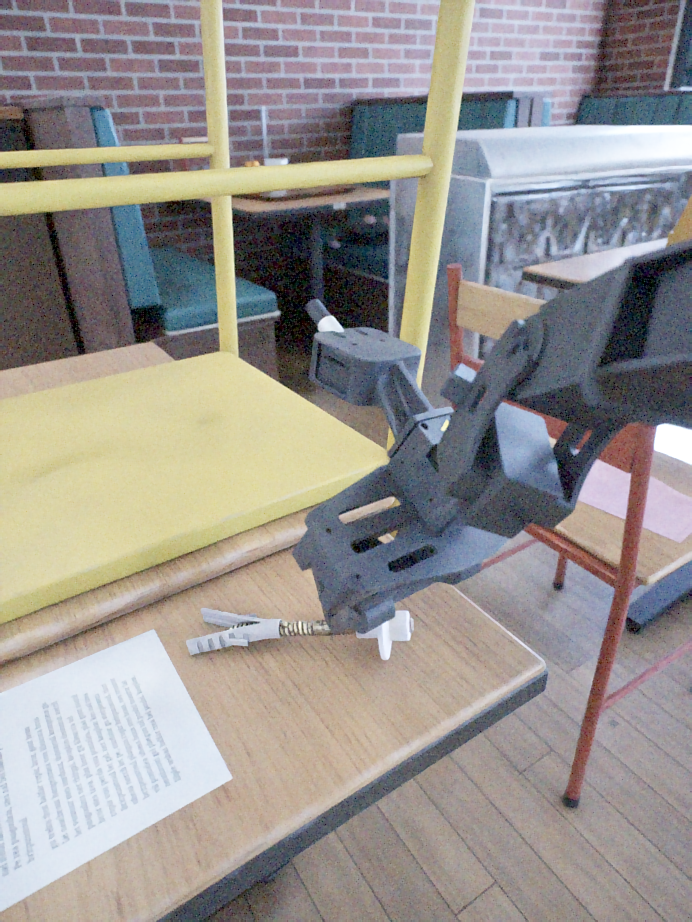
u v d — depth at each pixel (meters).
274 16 3.008
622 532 0.974
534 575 1.591
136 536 0.442
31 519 0.464
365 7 3.226
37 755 0.331
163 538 0.439
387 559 0.284
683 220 1.282
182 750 0.331
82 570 0.411
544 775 1.117
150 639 0.402
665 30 3.846
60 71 2.641
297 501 0.492
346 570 0.271
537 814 1.056
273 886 0.969
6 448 0.566
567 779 1.110
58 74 2.641
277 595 0.436
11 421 0.617
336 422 0.596
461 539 0.312
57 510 0.474
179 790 0.312
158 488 0.498
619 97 4.091
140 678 0.374
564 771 1.123
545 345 0.230
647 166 1.760
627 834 1.025
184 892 0.273
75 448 0.563
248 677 0.373
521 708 1.241
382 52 3.369
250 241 3.381
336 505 0.292
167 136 2.958
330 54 3.222
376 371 0.311
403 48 3.425
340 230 3.082
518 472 0.249
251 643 0.397
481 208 1.653
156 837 0.292
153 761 0.326
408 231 2.066
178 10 2.785
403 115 3.072
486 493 0.254
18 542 0.439
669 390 0.192
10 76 2.559
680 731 1.189
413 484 0.309
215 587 0.445
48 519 0.464
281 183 0.369
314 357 0.332
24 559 0.422
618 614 0.901
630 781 1.104
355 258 2.916
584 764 1.024
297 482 0.501
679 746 1.162
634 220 1.833
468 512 0.264
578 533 0.975
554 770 1.125
